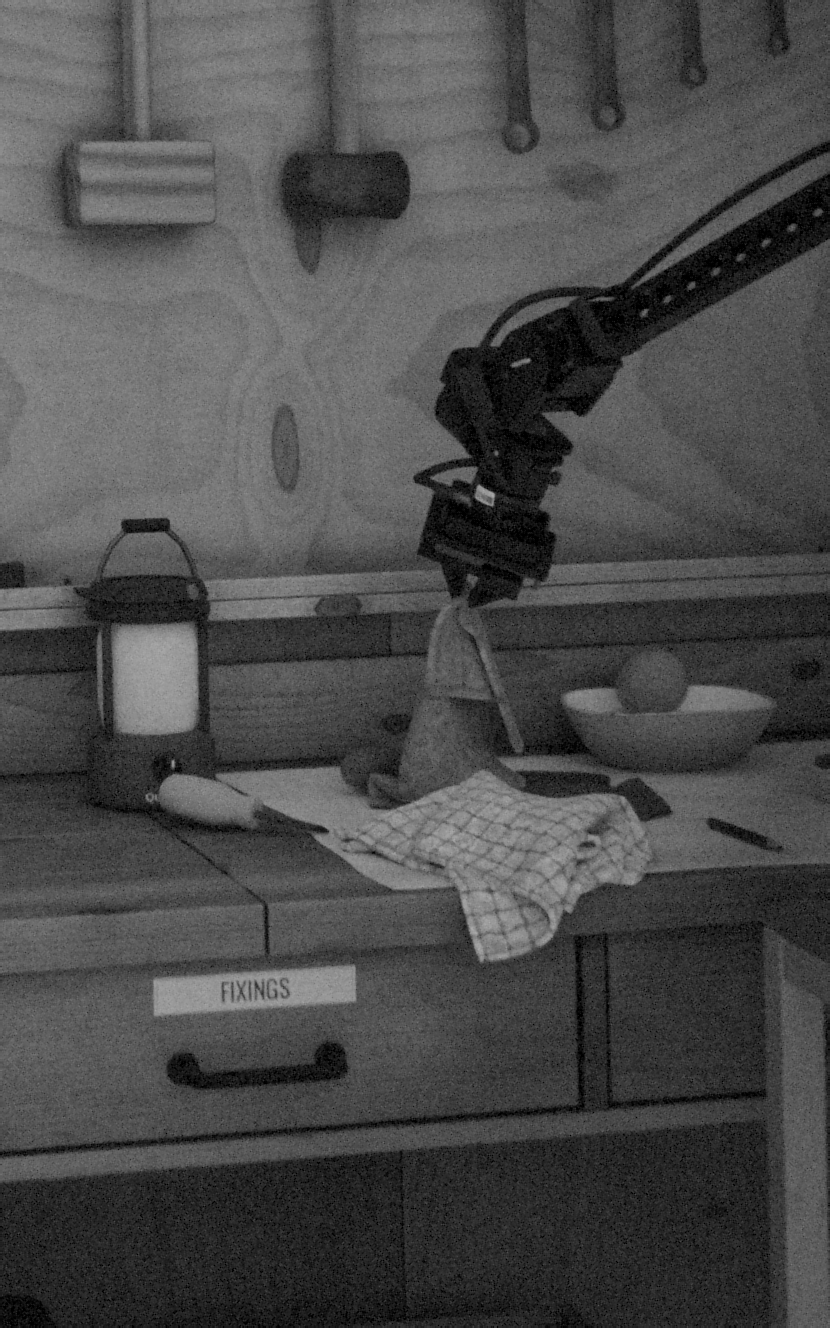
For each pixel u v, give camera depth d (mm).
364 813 2404
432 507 2410
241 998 2114
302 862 2219
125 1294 2661
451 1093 2144
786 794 2445
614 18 2731
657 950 2173
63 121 2635
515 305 2303
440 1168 2716
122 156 2571
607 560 2730
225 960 2112
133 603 2435
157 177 2576
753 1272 2773
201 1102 2109
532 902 2097
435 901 2104
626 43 2733
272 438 2671
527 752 2682
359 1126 2135
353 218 2685
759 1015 2188
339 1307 2698
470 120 2705
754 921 2149
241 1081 2071
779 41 2761
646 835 2189
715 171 2749
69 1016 2091
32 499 2630
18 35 2627
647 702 2606
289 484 2674
